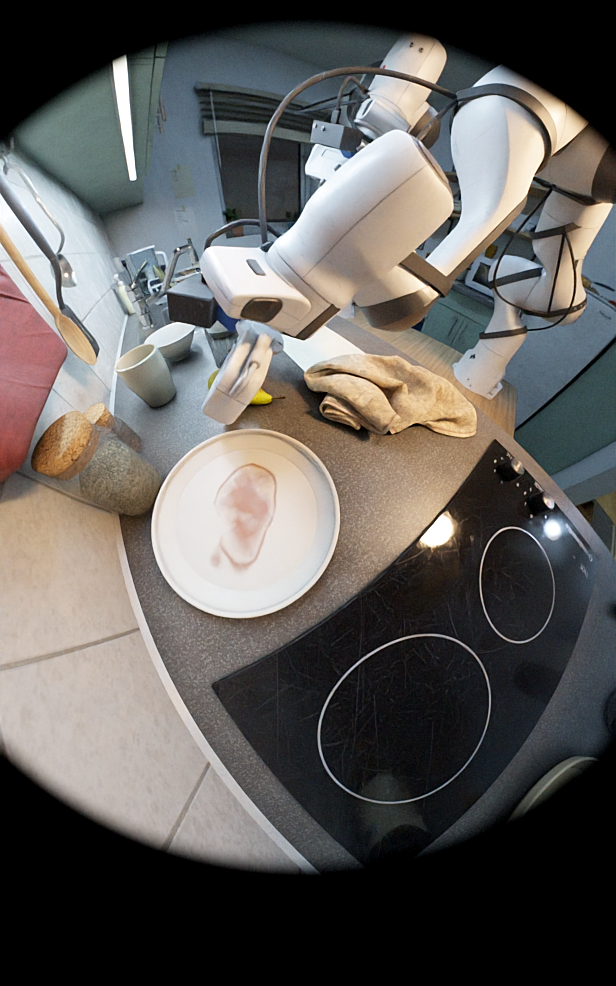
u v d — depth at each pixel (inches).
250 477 8.91
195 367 14.18
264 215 4.31
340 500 8.60
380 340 16.51
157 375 10.12
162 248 37.15
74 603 3.45
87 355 7.43
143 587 6.19
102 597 4.55
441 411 10.48
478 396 19.84
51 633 2.28
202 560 6.88
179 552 6.94
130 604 5.52
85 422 4.84
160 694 3.63
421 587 6.24
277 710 3.94
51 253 4.19
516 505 7.79
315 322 6.23
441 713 3.42
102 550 5.85
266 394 11.21
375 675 4.59
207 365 14.25
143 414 11.52
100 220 20.69
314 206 3.42
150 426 10.92
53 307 4.79
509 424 17.51
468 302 41.72
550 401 35.31
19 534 2.87
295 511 8.10
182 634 5.38
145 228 30.68
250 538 7.44
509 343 14.32
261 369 6.48
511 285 11.14
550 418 36.09
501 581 5.92
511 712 2.74
